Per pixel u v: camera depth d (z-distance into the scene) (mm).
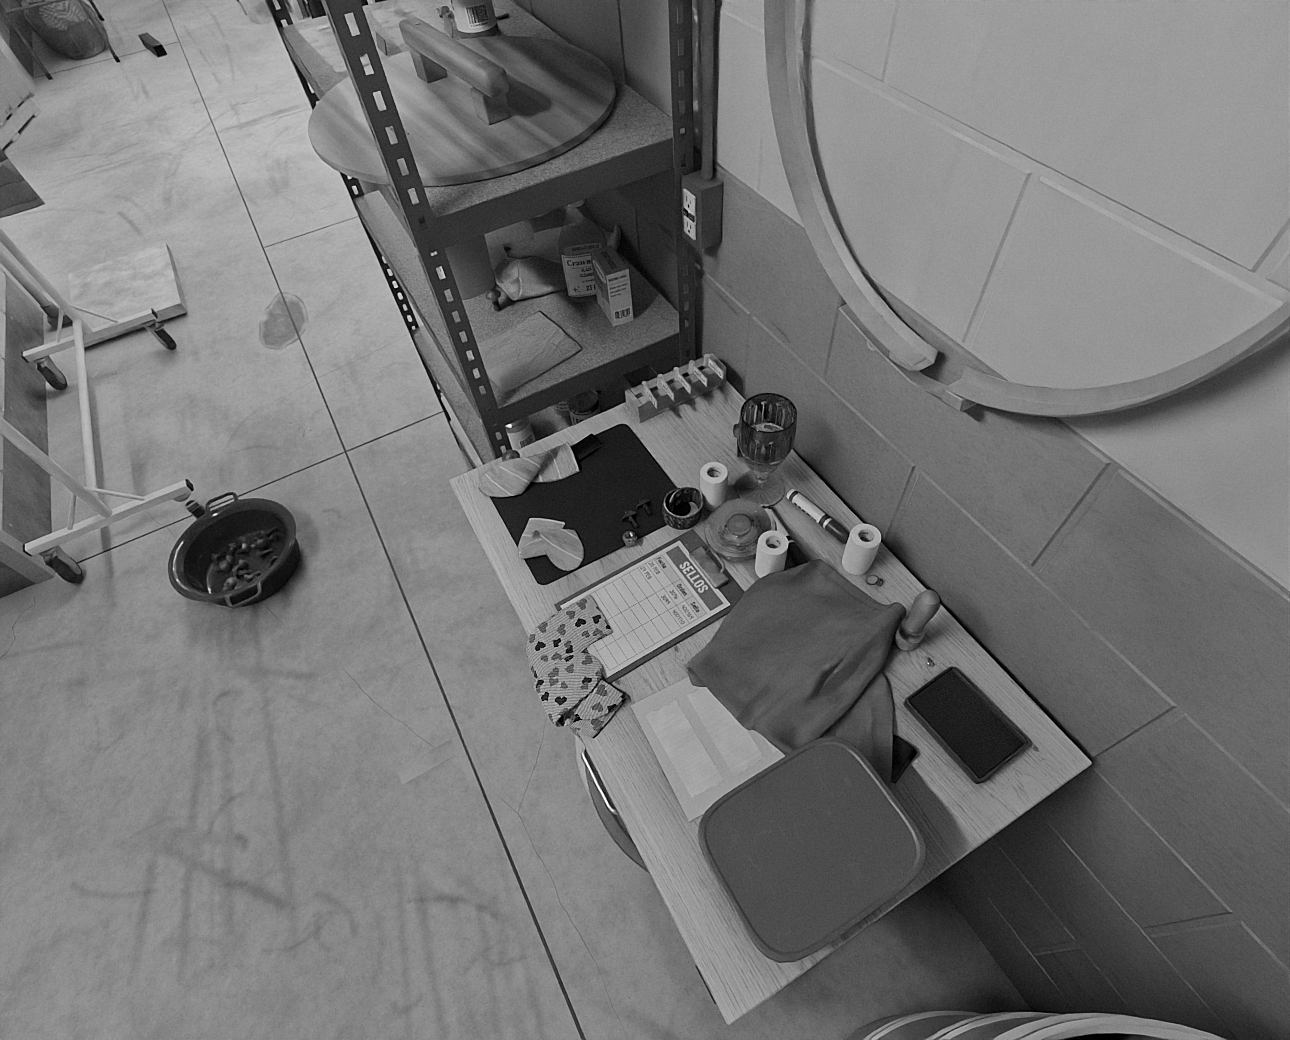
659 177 1223
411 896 1587
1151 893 903
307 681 1921
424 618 2016
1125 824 888
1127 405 571
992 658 946
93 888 1640
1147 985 1002
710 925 781
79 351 2486
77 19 4644
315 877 1624
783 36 762
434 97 1107
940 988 1425
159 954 1550
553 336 1311
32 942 1580
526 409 1255
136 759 1820
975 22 596
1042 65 562
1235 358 482
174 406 2628
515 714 1828
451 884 1597
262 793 1747
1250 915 769
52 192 3695
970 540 909
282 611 2060
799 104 797
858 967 1455
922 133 694
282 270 3123
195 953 1547
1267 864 717
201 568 2137
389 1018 1454
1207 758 725
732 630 990
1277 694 624
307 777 1764
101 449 2515
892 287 829
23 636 2066
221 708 1890
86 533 2112
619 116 1067
